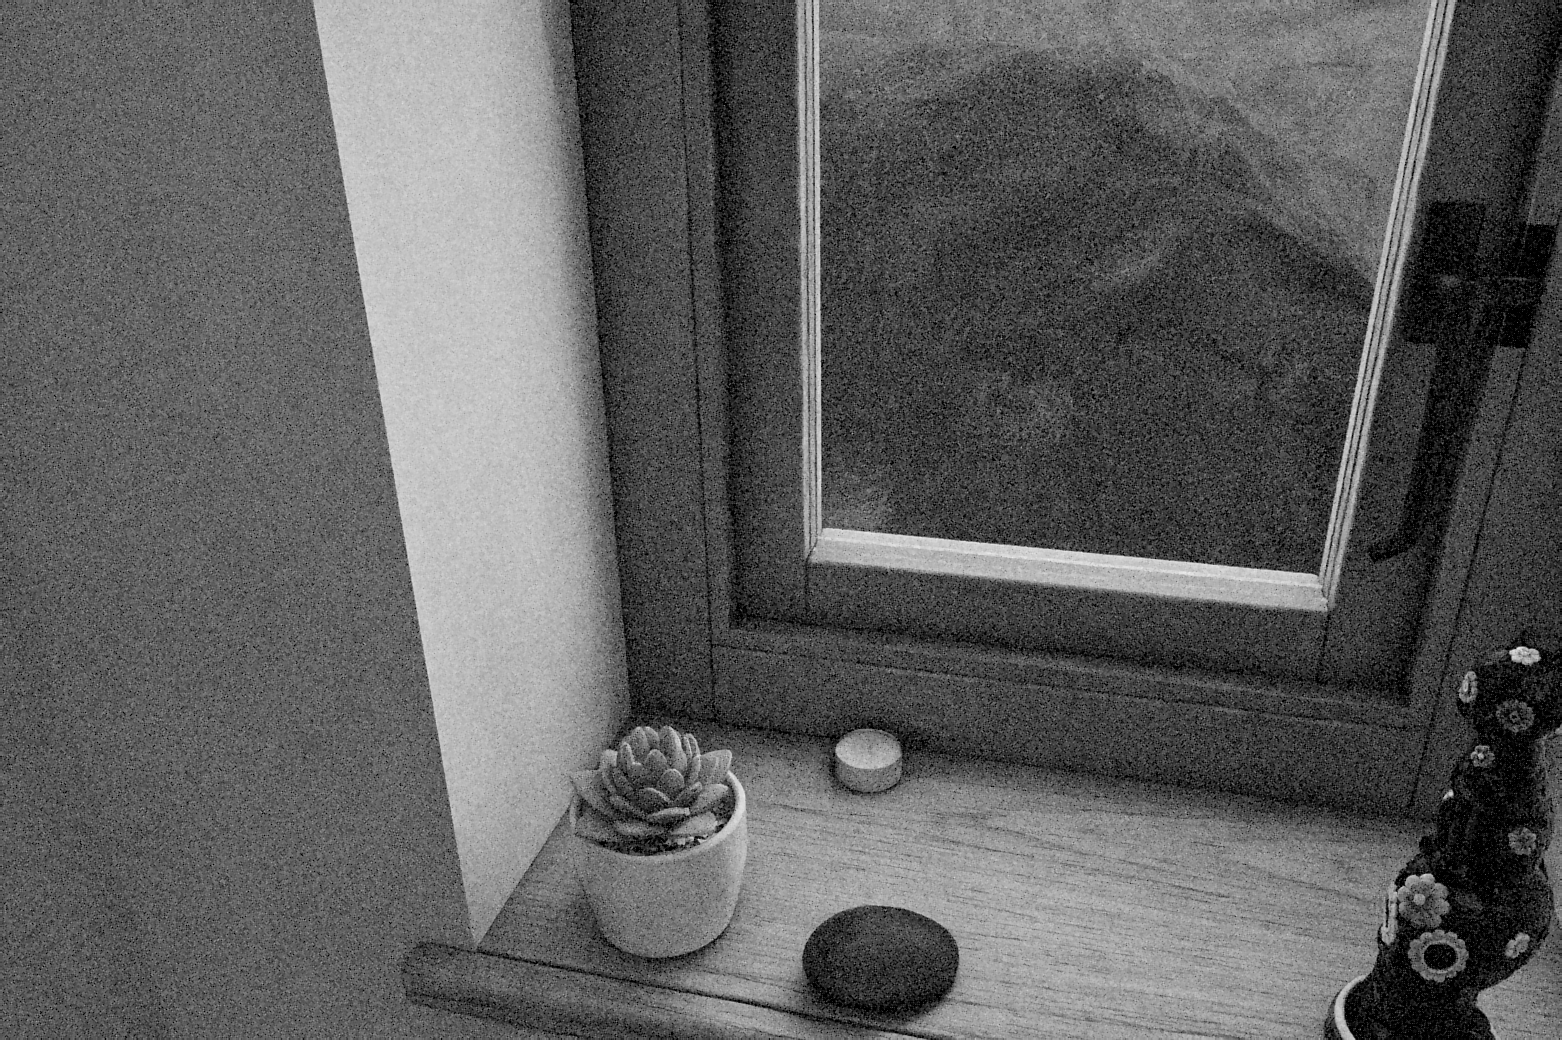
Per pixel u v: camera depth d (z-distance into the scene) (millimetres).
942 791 661
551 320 580
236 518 487
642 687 726
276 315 441
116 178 434
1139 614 647
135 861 598
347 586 488
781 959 551
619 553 689
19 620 534
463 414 506
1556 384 527
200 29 401
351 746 526
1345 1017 496
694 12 555
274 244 429
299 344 444
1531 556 561
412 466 471
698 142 580
